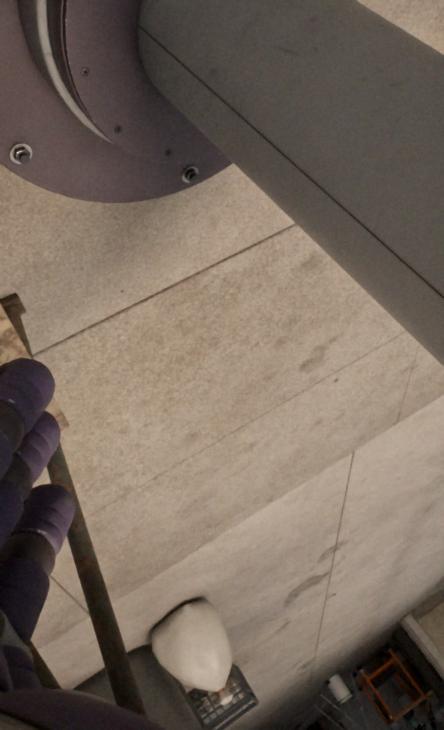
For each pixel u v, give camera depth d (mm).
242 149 540
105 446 1368
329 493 2458
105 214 934
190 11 556
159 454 1520
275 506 2225
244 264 1193
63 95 668
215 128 568
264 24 507
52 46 619
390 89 439
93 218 928
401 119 426
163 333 1205
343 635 5455
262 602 3087
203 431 1560
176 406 1411
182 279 1128
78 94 633
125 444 1406
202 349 1312
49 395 166
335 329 1563
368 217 439
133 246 1009
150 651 2505
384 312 1643
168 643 2328
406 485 3024
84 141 779
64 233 918
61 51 603
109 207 930
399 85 438
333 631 4985
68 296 1008
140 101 675
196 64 555
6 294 938
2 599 157
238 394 1526
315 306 1437
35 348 1048
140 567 1944
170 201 985
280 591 3130
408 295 431
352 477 2475
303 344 1528
